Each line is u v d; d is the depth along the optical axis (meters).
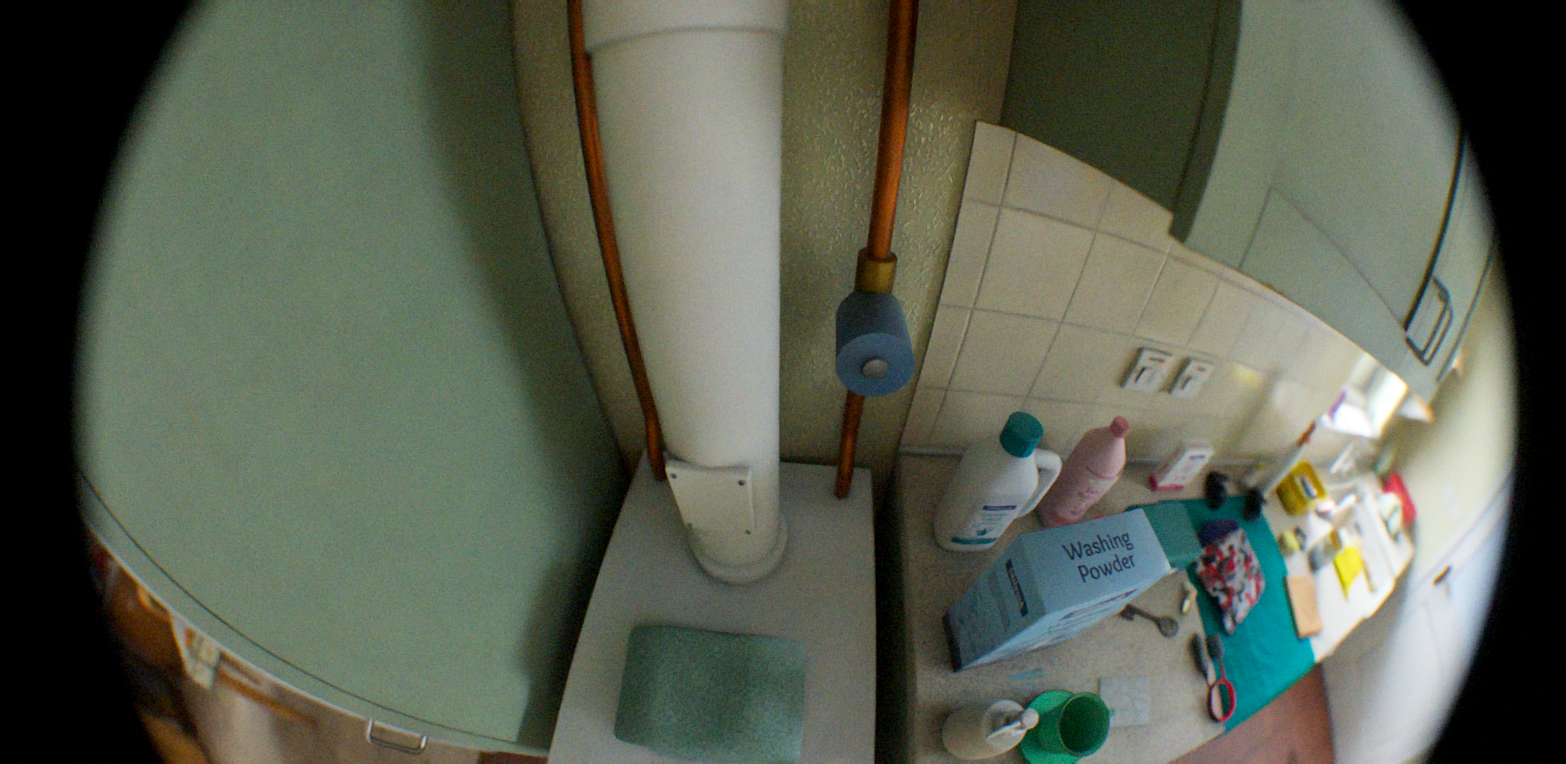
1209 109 0.101
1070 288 0.489
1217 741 0.707
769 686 0.408
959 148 0.397
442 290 0.316
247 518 0.100
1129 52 0.143
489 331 0.402
